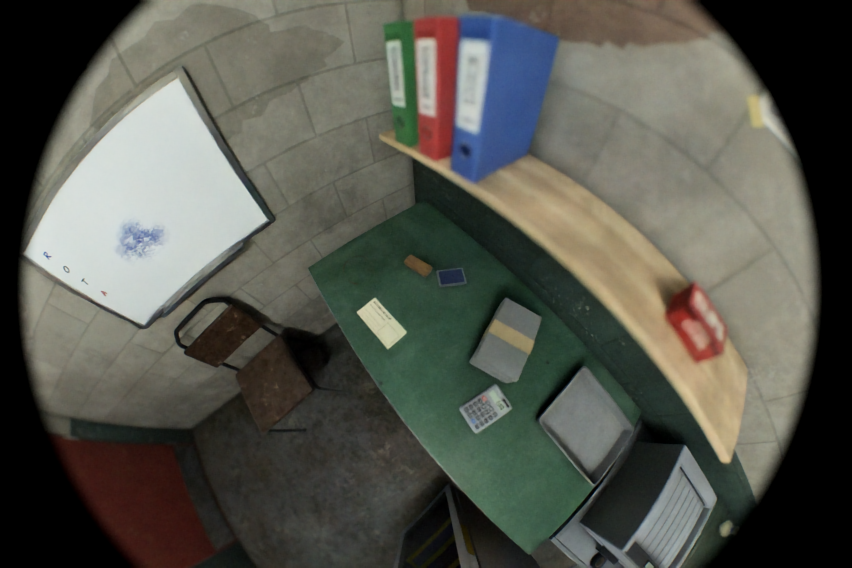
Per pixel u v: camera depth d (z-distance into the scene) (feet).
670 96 0.475
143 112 0.601
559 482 1.537
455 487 3.254
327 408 4.165
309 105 1.639
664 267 0.982
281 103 1.449
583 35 0.600
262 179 1.896
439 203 3.261
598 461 1.563
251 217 2.070
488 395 2.030
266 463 3.452
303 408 4.146
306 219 2.683
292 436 3.822
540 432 1.838
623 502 1.095
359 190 2.918
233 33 0.687
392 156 2.813
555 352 2.244
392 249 3.039
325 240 3.178
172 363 2.294
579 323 2.192
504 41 0.598
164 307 1.757
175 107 0.791
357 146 2.370
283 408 2.841
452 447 1.845
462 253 2.963
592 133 1.038
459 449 1.831
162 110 0.721
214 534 1.913
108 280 1.004
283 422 3.964
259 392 2.946
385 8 1.148
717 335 0.540
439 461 1.781
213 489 2.874
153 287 1.531
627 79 0.613
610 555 0.859
